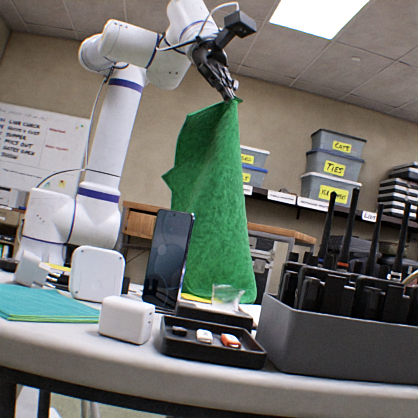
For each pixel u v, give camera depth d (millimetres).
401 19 3520
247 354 511
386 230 5893
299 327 524
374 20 3641
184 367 479
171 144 5360
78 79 5141
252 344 583
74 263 692
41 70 5043
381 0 3309
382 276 595
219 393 483
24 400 1595
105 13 4310
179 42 1202
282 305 561
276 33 4255
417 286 605
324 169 5296
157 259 822
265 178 5583
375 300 561
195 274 1041
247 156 5139
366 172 5857
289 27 4076
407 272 5200
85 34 4922
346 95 5572
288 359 521
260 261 5135
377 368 543
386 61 4387
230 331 644
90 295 700
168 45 1232
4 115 4925
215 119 1115
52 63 5074
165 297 803
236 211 1070
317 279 542
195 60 1152
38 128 5017
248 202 5532
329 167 5307
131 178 5253
